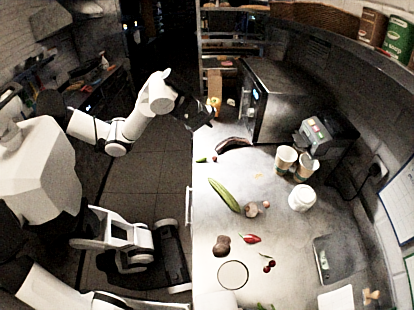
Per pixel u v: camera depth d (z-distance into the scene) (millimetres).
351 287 333
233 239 521
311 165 634
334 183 639
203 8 795
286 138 789
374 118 425
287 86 653
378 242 363
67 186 341
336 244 440
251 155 776
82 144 1315
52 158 288
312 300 343
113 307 224
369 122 455
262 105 654
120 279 949
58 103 385
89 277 1040
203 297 190
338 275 364
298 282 396
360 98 483
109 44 1800
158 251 1123
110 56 1931
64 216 324
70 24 1075
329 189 621
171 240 1166
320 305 322
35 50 1043
